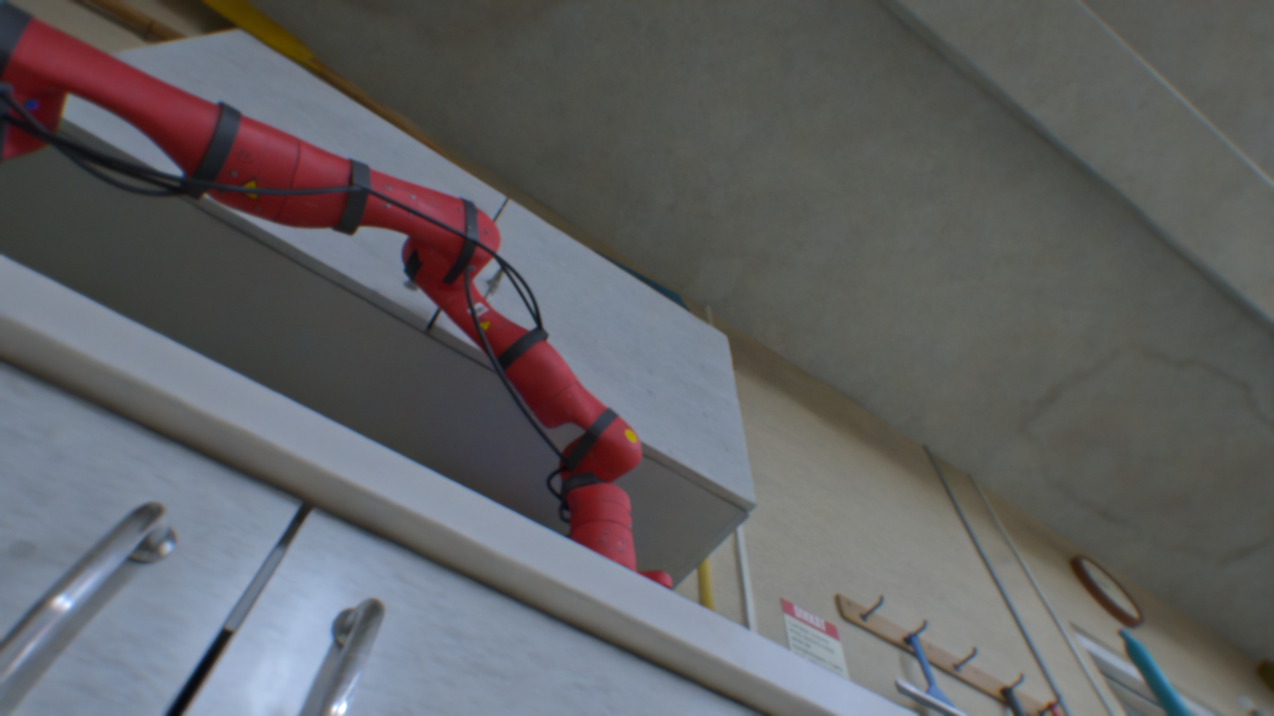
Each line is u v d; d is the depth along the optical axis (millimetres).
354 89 1832
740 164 2170
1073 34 1749
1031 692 1726
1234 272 2048
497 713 333
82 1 1557
